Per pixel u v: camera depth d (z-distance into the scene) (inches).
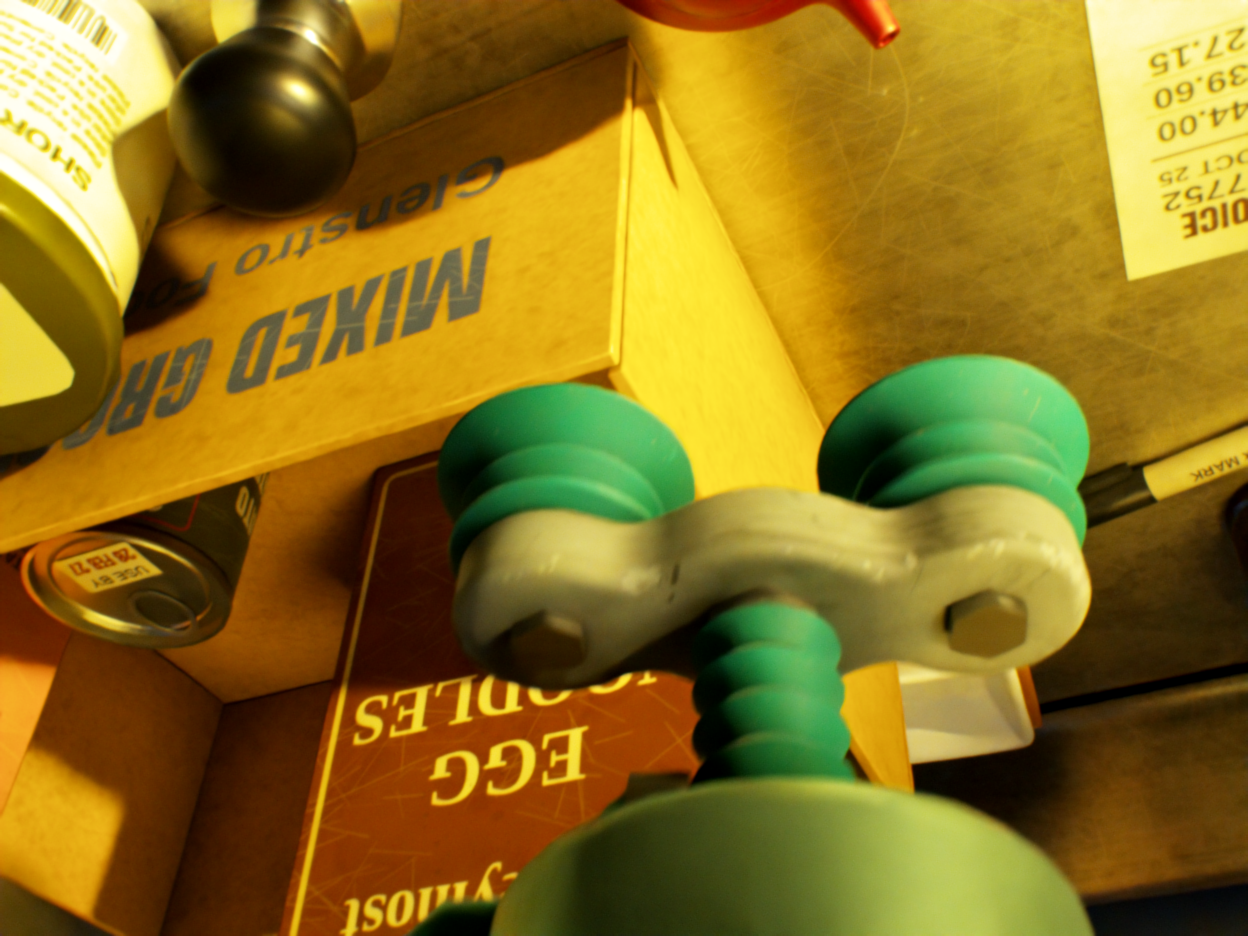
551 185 14.72
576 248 13.69
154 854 25.83
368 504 23.37
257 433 14.09
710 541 5.20
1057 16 15.85
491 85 16.85
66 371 14.14
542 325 13.07
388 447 22.15
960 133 17.18
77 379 14.25
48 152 13.52
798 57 16.39
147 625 18.80
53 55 14.27
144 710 26.60
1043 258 18.75
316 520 23.79
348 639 20.06
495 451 5.95
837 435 5.93
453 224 15.12
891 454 5.65
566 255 13.69
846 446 5.93
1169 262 18.66
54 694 24.52
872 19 13.70
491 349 13.19
